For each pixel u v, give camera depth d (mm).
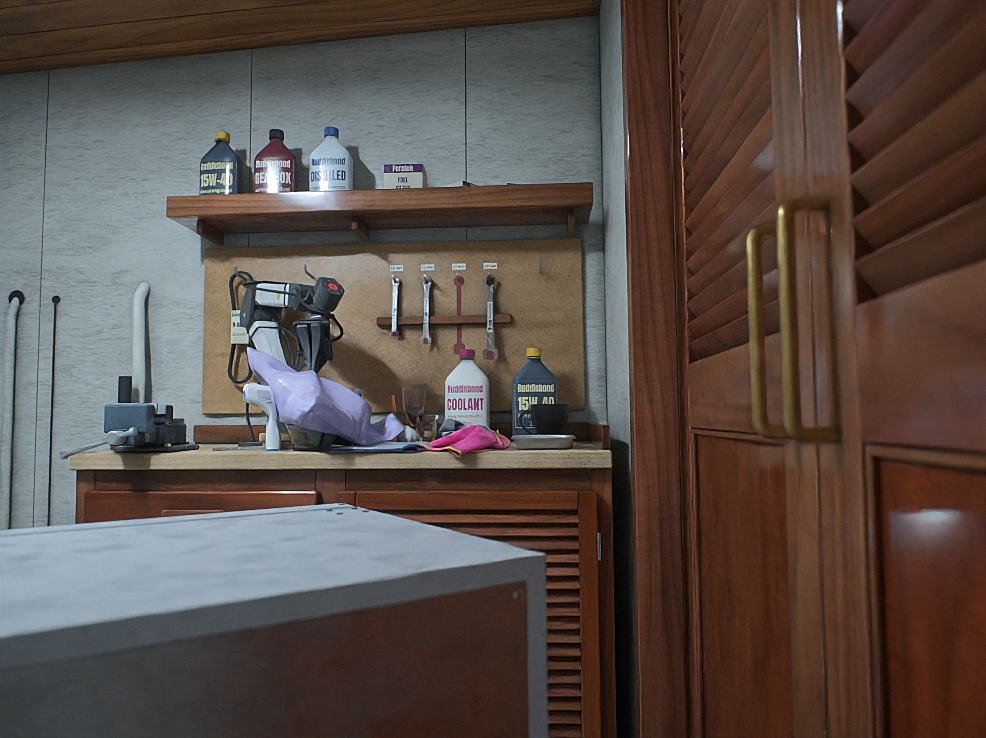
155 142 2035
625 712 1550
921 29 468
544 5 1905
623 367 1507
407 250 1947
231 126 2022
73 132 2056
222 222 1876
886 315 514
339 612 497
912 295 478
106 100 2055
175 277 2004
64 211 2042
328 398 1416
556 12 1940
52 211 2044
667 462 1261
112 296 2014
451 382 1799
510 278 1921
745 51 855
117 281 2016
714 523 1084
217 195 1813
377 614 513
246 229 1949
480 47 1985
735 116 930
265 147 1897
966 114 425
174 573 537
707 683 1142
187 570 548
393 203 1778
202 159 1902
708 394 1071
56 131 2060
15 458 2003
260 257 1975
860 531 560
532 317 1910
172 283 2004
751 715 899
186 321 1994
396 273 1945
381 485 1408
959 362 425
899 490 518
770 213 781
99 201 2036
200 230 1855
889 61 511
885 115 520
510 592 580
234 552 620
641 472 1263
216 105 2030
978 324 405
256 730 459
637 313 1282
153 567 560
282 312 1960
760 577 856
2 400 2017
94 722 408
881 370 523
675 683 1235
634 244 1291
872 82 541
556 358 1898
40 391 2011
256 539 686
